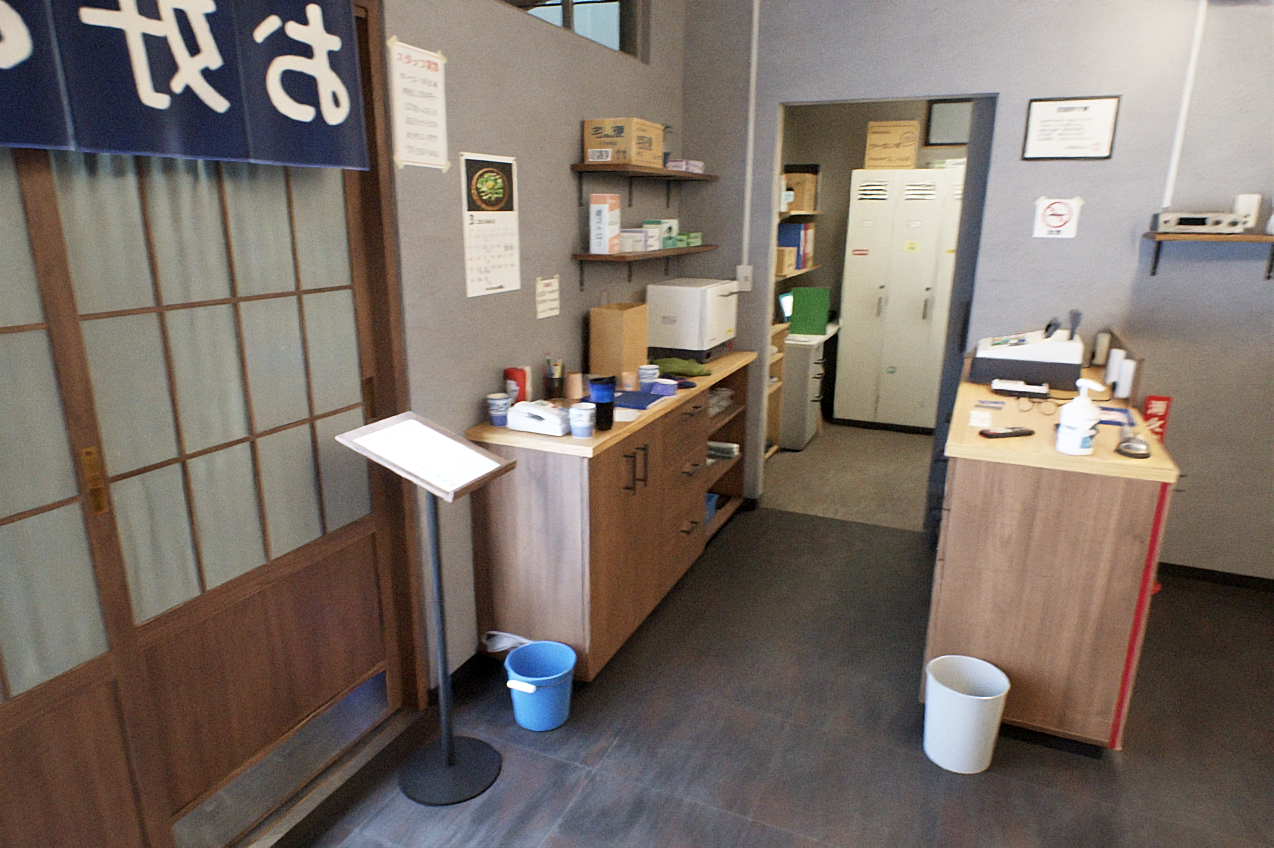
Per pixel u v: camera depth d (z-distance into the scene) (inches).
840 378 225.14
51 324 54.40
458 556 100.03
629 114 129.97
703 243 154.94
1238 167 118.68
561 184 112.56
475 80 91.83
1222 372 125.79
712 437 160.89
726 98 146.41
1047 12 123.51
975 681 91.78
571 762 88.99
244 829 77.59
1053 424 90.06
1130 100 122.00
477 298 97.24
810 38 138.15
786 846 77.49
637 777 86.73
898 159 211.13
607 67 121.06
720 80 146.05
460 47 88.67
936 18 129.75
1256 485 127.66
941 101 218.77
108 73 52.01
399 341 86.02
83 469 57.53
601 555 98.54
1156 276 126.21
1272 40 113.61
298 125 66.63
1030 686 90.37
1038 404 105.10
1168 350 128.01
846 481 182.21
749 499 164.37
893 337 216.53
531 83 102.54
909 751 91.28
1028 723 91.51
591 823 80.18
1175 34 117.85
